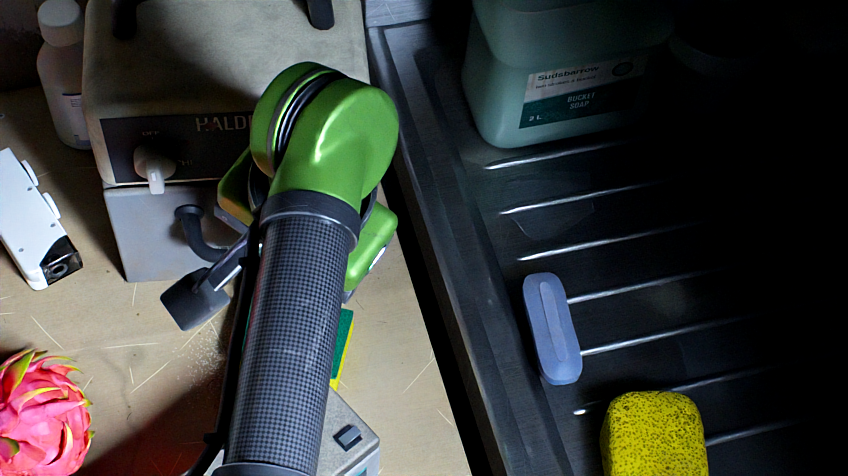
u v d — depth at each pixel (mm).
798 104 1070
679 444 844
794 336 947
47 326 926
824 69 1087
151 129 793
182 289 648
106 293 944
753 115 1060
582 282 961
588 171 1020
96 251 964
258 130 593
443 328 1638
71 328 926
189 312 649
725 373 922
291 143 581
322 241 561
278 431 516
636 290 960
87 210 984
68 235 971
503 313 934
